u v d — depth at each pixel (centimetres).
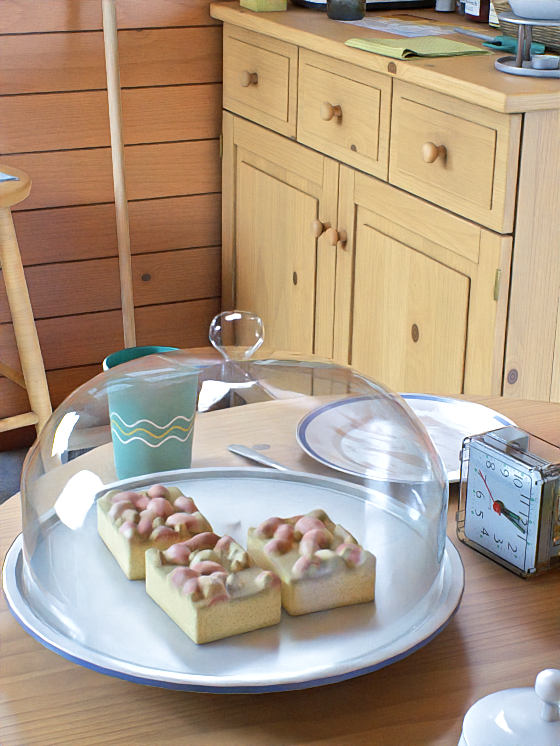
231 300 305.6
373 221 248.1
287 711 89.8
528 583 105.2
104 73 285.9
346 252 256.6
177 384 115.3
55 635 89.7
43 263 293.3
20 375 269.1
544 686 74.9
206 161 300.9
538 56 222.8
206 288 310.3
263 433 129.3
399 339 244.2
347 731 88.0
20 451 302.1
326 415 129.6
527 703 77.5
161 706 90.1
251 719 89.0
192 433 119.2
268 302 289.5
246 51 281.9
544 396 225.5
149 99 291.5
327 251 263.1
